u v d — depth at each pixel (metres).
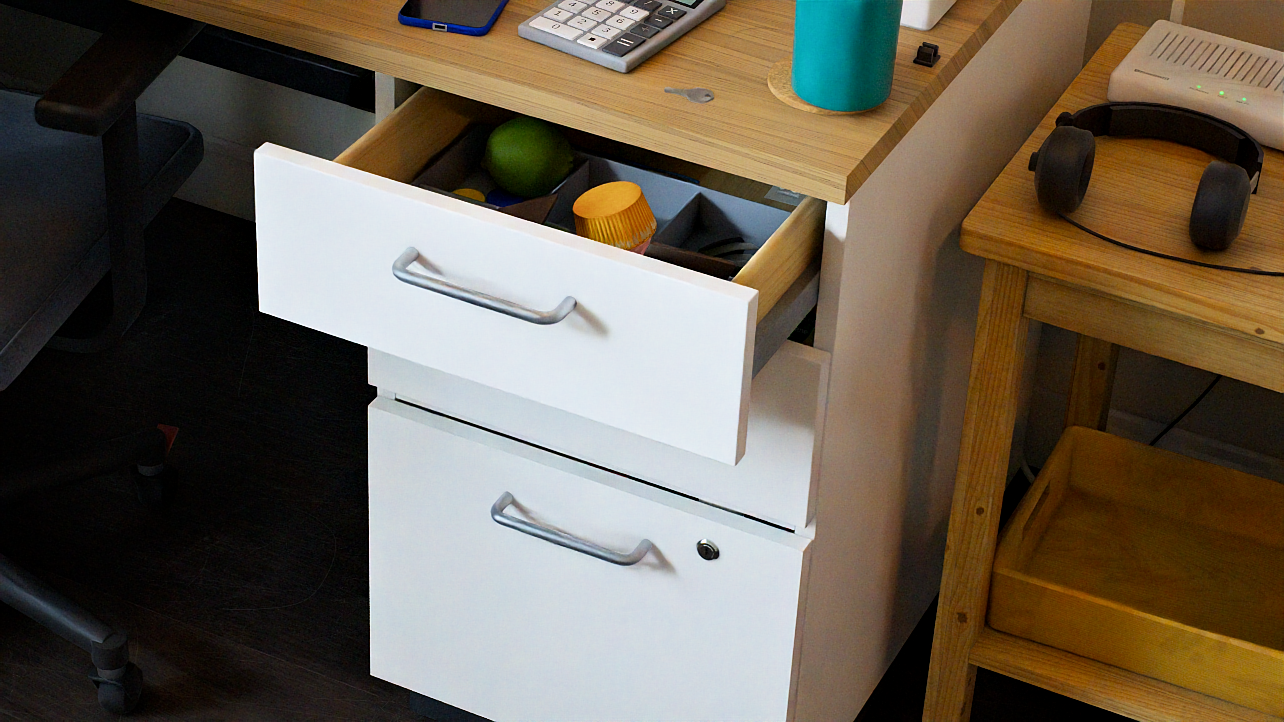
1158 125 2.341
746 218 2.207
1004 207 2.245
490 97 2.107
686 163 2.321
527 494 2.330
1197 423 2.868
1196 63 2.399
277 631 2.692
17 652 2.648
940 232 2.319
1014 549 2.492
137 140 2.290
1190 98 2.354
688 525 2.266
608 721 2.421
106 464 2.744
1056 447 2.592
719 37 2.165
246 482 2.887
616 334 1.988
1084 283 2.189
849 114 2.072
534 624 2.403
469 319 2.045
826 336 2.132
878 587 2.473
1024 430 2.837
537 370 2.039
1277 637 2.478
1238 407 2.836
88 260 2.372
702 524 2.259
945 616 2.447
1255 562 2.568
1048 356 2.910
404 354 2.092
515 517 2.311
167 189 2.496
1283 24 2.606
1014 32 2.351
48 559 2.766
